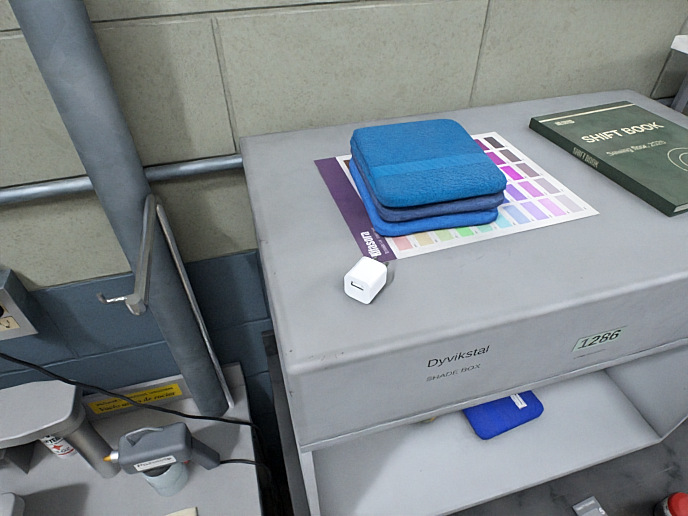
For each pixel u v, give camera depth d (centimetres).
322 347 34.5
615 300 39.5
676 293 42.1
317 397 36.4
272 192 51.4
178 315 75.6
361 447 82.1
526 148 59.1
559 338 41.4
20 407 72.3
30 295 74.4
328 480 77.6
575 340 42.7
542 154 57.8
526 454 80.7
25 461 90.9
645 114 63.7
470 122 65.4
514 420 83.7
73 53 45.8
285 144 60.6
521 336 39.0
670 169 51.7
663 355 78.5
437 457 80.5
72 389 74.9
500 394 46.4
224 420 94.4
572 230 45.4
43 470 91.5
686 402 75.5
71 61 46.1
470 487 76.4
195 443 83.2
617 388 90.7
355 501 74.9
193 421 99.9
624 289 39.1
